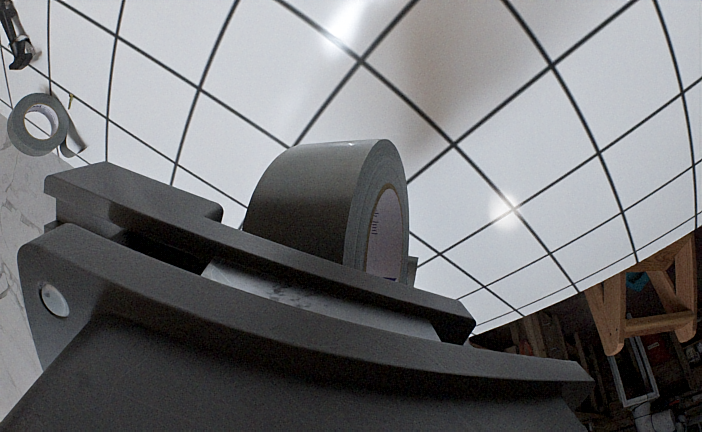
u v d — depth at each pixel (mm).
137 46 242
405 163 343
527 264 458
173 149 355
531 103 263
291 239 79
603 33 190
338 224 75
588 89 236
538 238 409
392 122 305
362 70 265
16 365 211
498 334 1964
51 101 272
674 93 204
